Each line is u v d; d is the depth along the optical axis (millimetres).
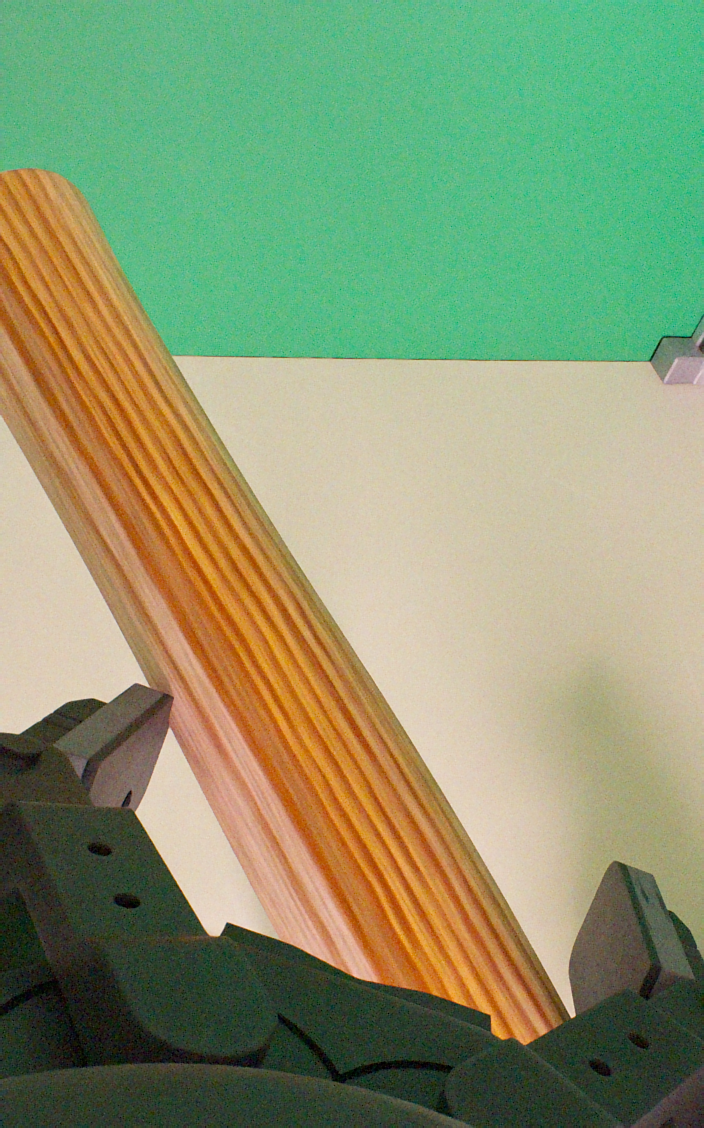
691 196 722
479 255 696
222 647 163
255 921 464
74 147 543
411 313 715
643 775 583
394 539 635
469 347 761
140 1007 77
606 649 634
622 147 668
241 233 618
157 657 166
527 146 641
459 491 680
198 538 169
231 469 179
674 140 679
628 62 620
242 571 167
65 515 177
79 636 524
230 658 162
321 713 160
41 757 126
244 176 590
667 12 604
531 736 575
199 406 186
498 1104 83
